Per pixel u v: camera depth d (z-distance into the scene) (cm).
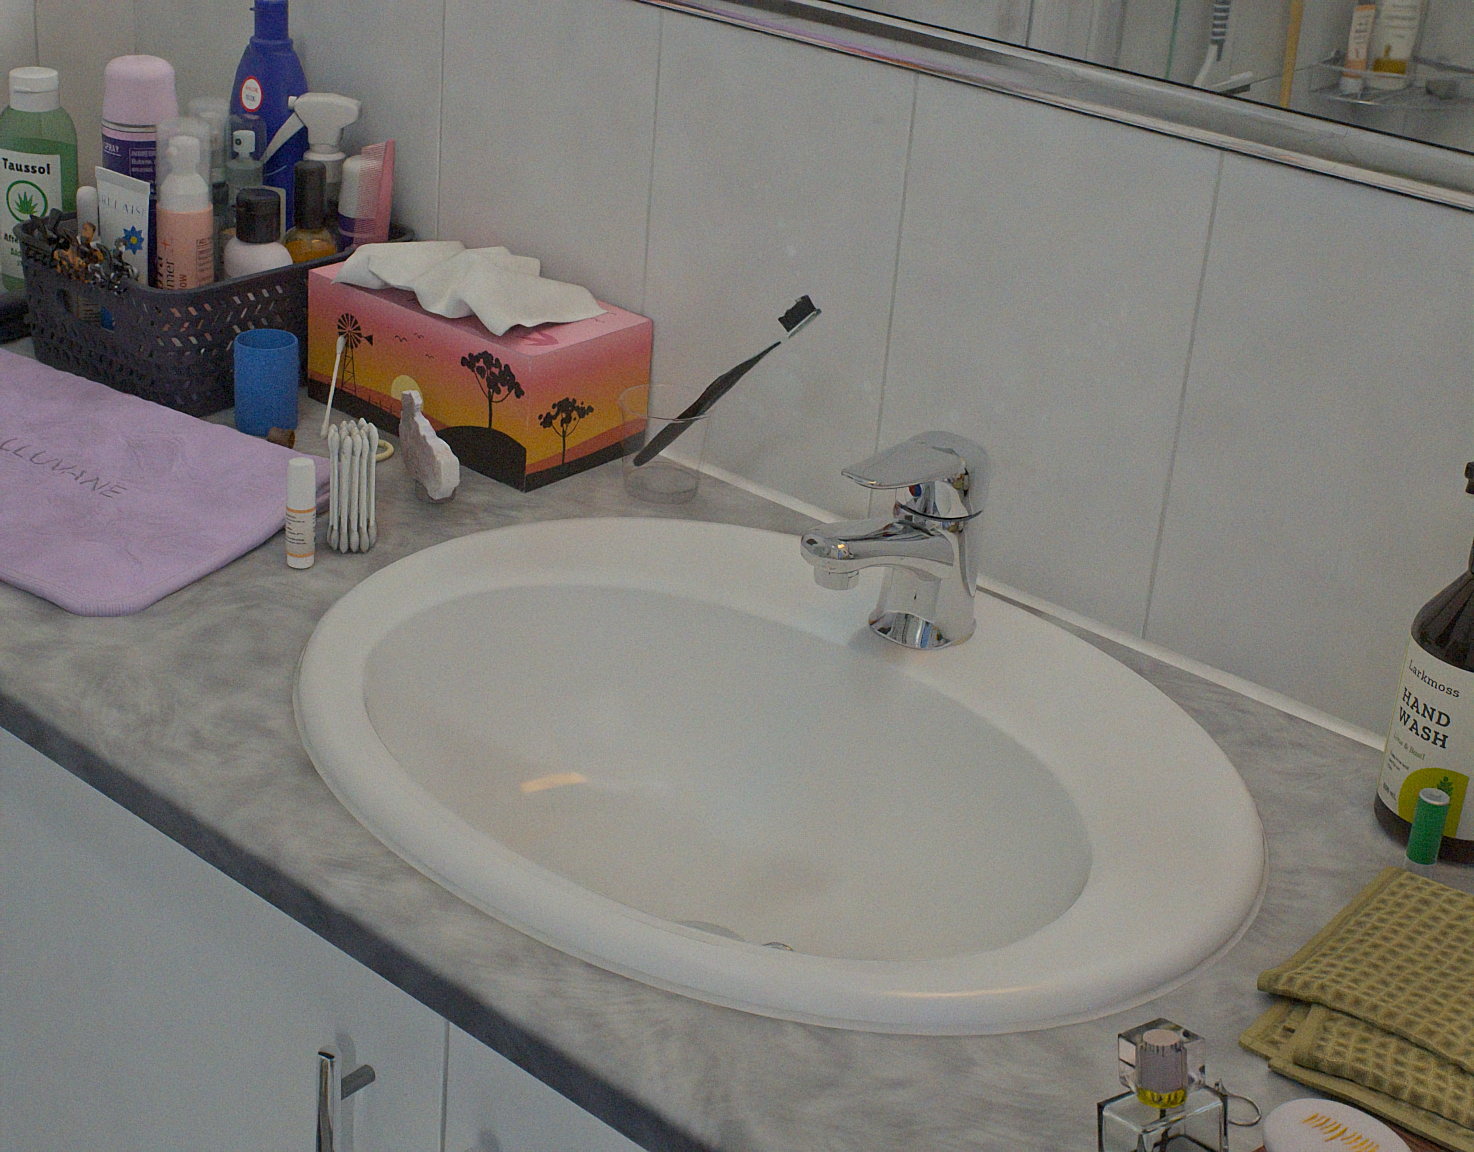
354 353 152.4
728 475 149.0
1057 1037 96.0
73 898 123.4
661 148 145.9
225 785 109.6
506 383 143.1
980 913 117.7
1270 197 118.4
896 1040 95.0
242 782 109.9
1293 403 120.4
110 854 119.6
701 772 130.3
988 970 97.4
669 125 145.0
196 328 148.8
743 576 131.9
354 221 159.8
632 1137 92.3
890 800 124.3
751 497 146.6
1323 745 121.5
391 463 147.4
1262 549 123.9
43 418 145.1
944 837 121.4
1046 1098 92.2
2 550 128.9
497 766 129.1
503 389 143.4
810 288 140.6
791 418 144.2
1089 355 128.2
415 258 148.4
